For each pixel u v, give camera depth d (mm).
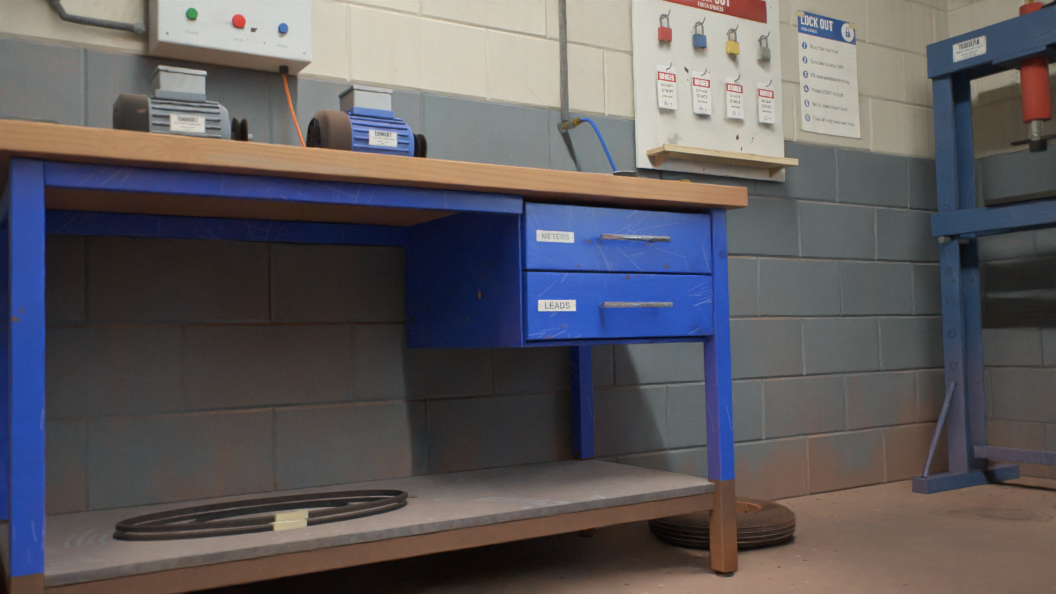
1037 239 3392
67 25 2002
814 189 3227
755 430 3019
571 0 2716
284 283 2223
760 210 3082
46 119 1801
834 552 2314
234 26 2081
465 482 2217
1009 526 2569
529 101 2620
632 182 1958
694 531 2353
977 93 3596
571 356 2604
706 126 2931
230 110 2178
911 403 3447
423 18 2460
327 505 1924
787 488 3083
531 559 2319
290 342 2224
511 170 1801
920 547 2346
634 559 2292
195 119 1716
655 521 2466
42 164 1408
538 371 2590
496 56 2570
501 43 2581
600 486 2107
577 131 2703
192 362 2103
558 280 1898
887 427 3374
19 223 1387
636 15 2803
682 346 2874
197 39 2037
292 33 2151
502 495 2017
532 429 2570
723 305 2131
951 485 3176
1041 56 3039
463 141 2501
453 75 2496
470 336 2053
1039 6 3062
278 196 1603
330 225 2219
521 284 1876
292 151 1573
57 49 1989
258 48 2107
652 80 2823
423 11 2459
